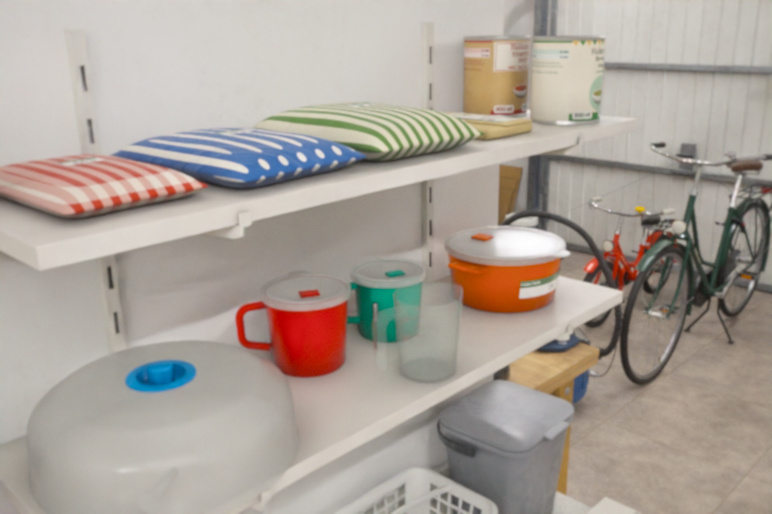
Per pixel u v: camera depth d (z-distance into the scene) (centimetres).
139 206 62.1
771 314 457.4
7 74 72.7
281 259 102.1
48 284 79.7
